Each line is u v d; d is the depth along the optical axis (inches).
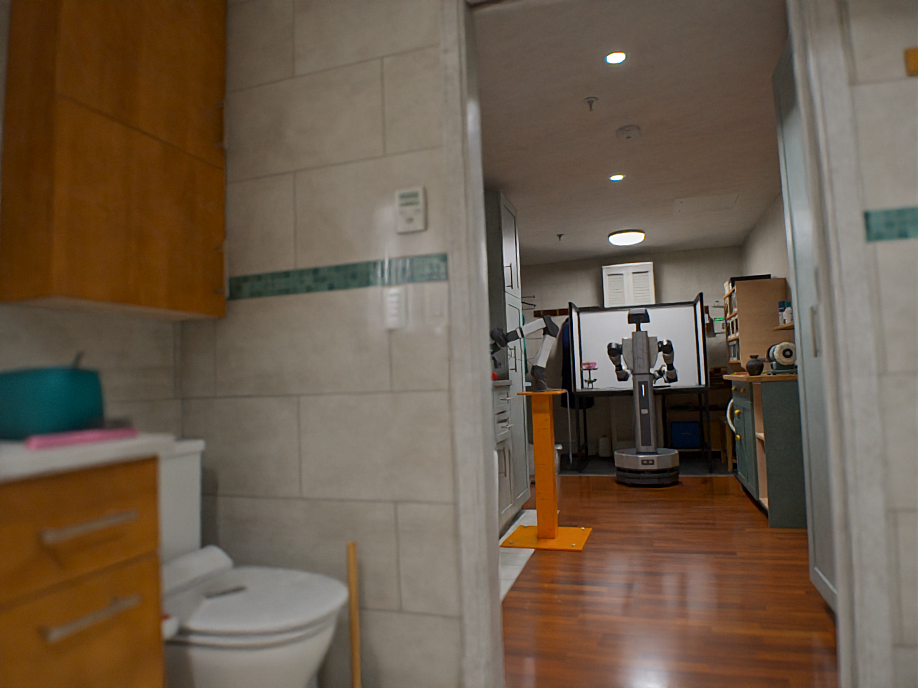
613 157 141.90
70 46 52.62
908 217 50.95
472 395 61.92
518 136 127.35
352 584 61.30
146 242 60.44
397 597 63.71
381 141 67.27
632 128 123.08
